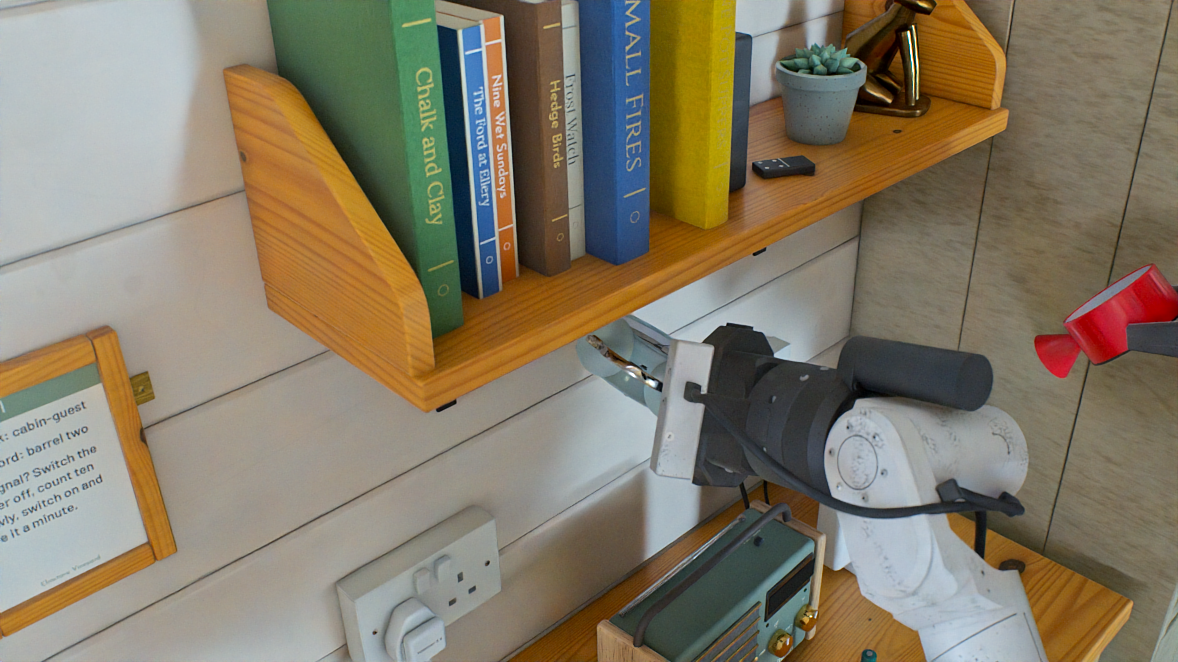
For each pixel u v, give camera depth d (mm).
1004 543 1228
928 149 947
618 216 732
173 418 733
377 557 913
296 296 705
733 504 1304
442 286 655
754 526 1007
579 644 1109
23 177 606
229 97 672
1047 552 1253
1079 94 1034
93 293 660
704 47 736
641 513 1175
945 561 581
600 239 751
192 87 658
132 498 718
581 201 745
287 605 860
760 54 1043
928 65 1062
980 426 648
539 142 690
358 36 596
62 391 658
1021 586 608
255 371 762
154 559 739
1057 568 1189
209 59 660
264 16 675
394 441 881
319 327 696
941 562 580
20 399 641
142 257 674
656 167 813
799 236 1205
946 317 1241
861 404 654
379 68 592
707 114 756
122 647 762
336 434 835
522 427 986
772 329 1233
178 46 643
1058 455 1196
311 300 690
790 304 1241
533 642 1119
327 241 643
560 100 685
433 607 936
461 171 671
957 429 635
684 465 701
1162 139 992
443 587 936
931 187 1194
